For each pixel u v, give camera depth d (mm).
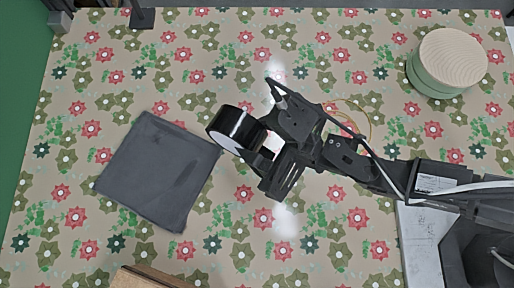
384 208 616
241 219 608
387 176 310
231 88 699
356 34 747
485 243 534
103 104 685
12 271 575
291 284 571
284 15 764
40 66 695
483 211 279
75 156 647
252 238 597
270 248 591
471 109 686
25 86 649
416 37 746
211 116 677
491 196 261
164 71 712
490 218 274
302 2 1887
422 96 695
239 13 765
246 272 577
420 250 577
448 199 274
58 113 678
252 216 610
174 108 683
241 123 460
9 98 606
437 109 685
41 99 688
